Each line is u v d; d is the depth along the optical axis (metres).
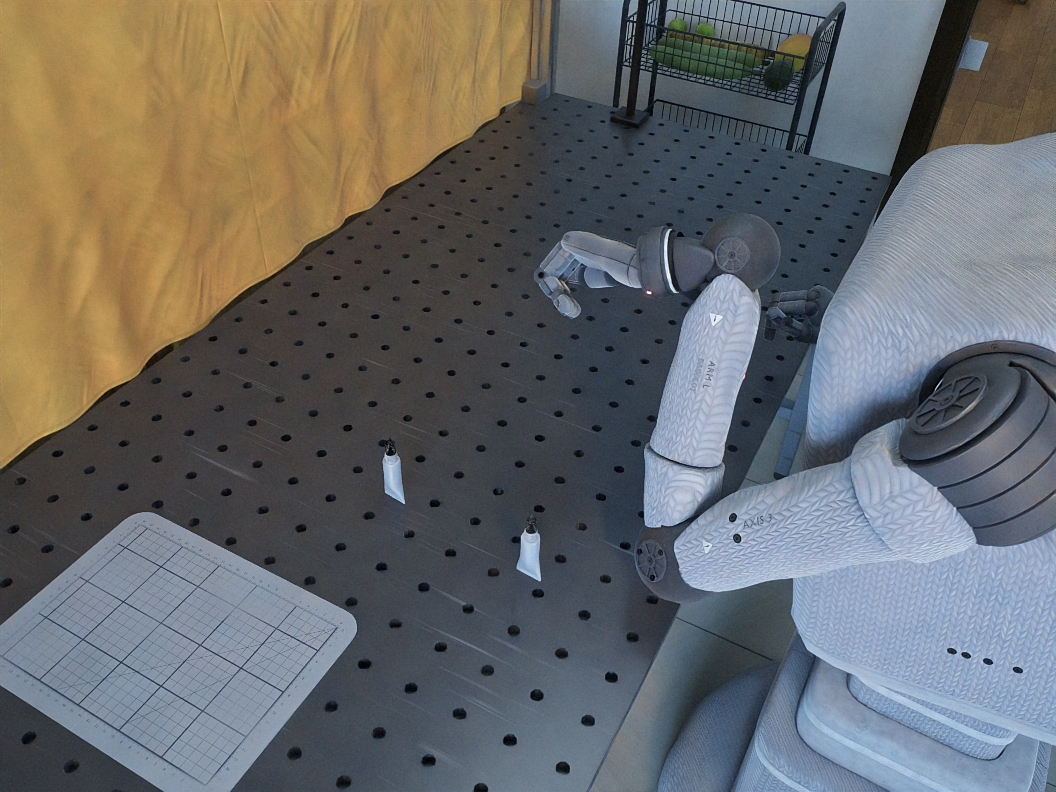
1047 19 4.823
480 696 0.825
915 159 2.310
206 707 0.804
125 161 1.031
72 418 1.076
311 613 0.884
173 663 0.836
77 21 0.919
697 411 0.815
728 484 1.040
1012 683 0.803
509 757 0.782
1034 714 0.813
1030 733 0.832
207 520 0.971
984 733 1.021
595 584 0.926
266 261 1.309
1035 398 0.592
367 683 0.831
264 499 0.997
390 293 1.305
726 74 2.127
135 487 1.003
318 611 0.886
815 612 0.889
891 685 0.891
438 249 1.400
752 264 0.776
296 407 1.113
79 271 1.023
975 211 0.789
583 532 0.978
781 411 2.014
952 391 0.639
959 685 0.839
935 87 2.190
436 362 1.189
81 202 0.989
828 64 2.229
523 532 0.975
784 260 1.412
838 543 0.695
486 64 1.685
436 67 1.538
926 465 0.614
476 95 1.684
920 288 0.705
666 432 0.835
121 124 1.006
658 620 0.895
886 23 2.175
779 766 1.134
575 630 0.883
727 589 0.814
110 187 1.028
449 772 0.770
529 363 1.195
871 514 0.656
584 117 1.789
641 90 2.580
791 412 2.004
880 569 0.807
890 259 0.747
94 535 0.950
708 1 2.348
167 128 1.061
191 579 0.909
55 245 0.985
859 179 1.631
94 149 0.991
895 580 0.805
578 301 1.307
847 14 2.206
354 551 0.947
